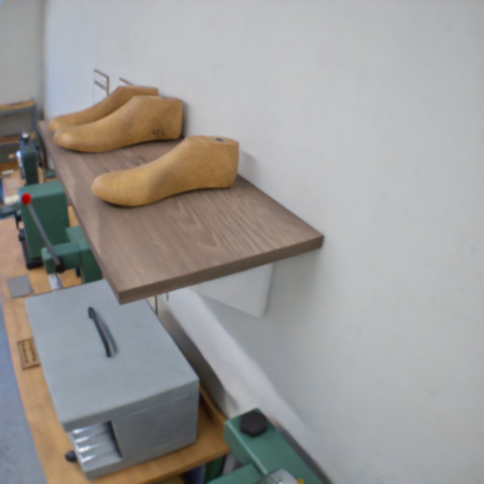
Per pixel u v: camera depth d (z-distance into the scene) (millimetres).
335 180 531
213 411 1043
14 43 2990
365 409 558
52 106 2809
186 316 1116
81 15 1613
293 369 709
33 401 1024
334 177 532
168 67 898
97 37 1405
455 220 384
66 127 759
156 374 824
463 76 334
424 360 449
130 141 800
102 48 1361
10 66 3083
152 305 1382
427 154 398
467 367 393
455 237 388
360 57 442
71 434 884
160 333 934
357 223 513
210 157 623
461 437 403
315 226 586
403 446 495
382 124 442
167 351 887
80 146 743
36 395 1045
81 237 1371
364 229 504
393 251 469
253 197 651
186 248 506
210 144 615
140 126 798
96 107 864
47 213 1488
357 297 538
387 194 460
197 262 483
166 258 483
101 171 687
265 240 541
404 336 474
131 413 779
